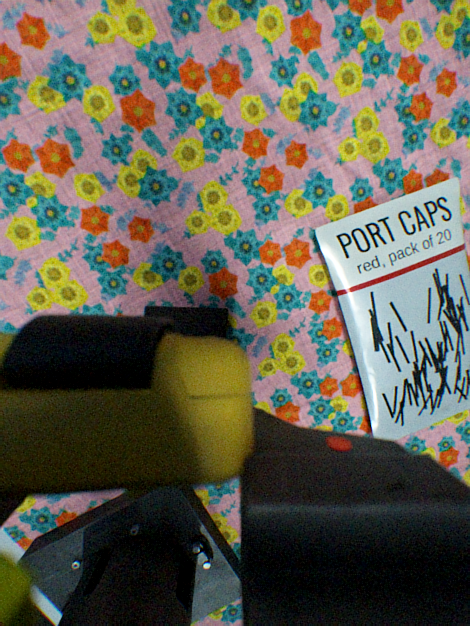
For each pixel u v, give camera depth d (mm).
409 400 172
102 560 162
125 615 128
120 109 138
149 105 139
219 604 189
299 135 151
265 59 142
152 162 144
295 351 176
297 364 178
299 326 173
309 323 173
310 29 142
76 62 132
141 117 140
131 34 132
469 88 158
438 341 163
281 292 167
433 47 151
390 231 151
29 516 174
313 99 149
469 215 173
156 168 145
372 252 151
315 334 175
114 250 150
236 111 145
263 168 152
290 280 166
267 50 141
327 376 182
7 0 124
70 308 153
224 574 184
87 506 178
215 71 140
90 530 165
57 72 132
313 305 171
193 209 151
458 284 159
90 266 150
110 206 146
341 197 161
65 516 177
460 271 159
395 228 152
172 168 146
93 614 129
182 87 139
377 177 161
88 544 166
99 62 133
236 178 151
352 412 190
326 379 183
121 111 138
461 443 209
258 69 142
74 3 127
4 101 131
